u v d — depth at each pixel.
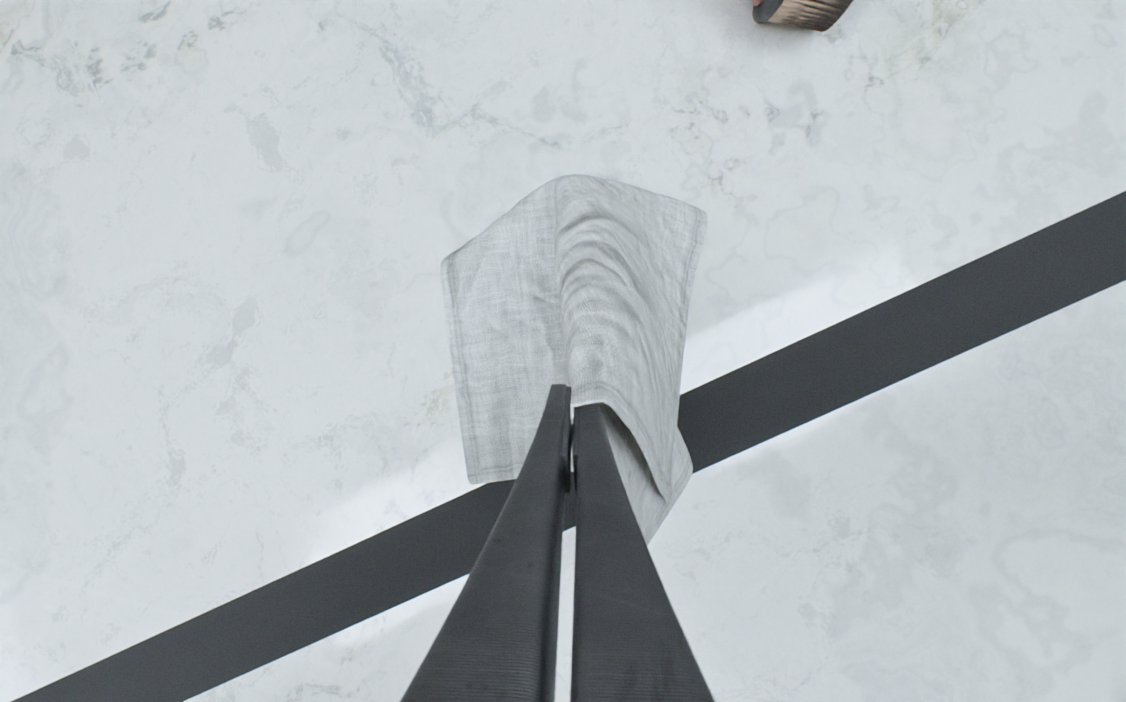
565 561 0.265
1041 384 0.248
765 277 0.267
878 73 0.270
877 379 0.256
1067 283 0.250
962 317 0.254
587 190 0.230
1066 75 0.259
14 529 0.301
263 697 0.276
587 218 0.206
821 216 0.266
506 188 0.287
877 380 0.256
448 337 0.281
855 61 0.272
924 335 0.255
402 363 0.284
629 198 0.252
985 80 0.264
